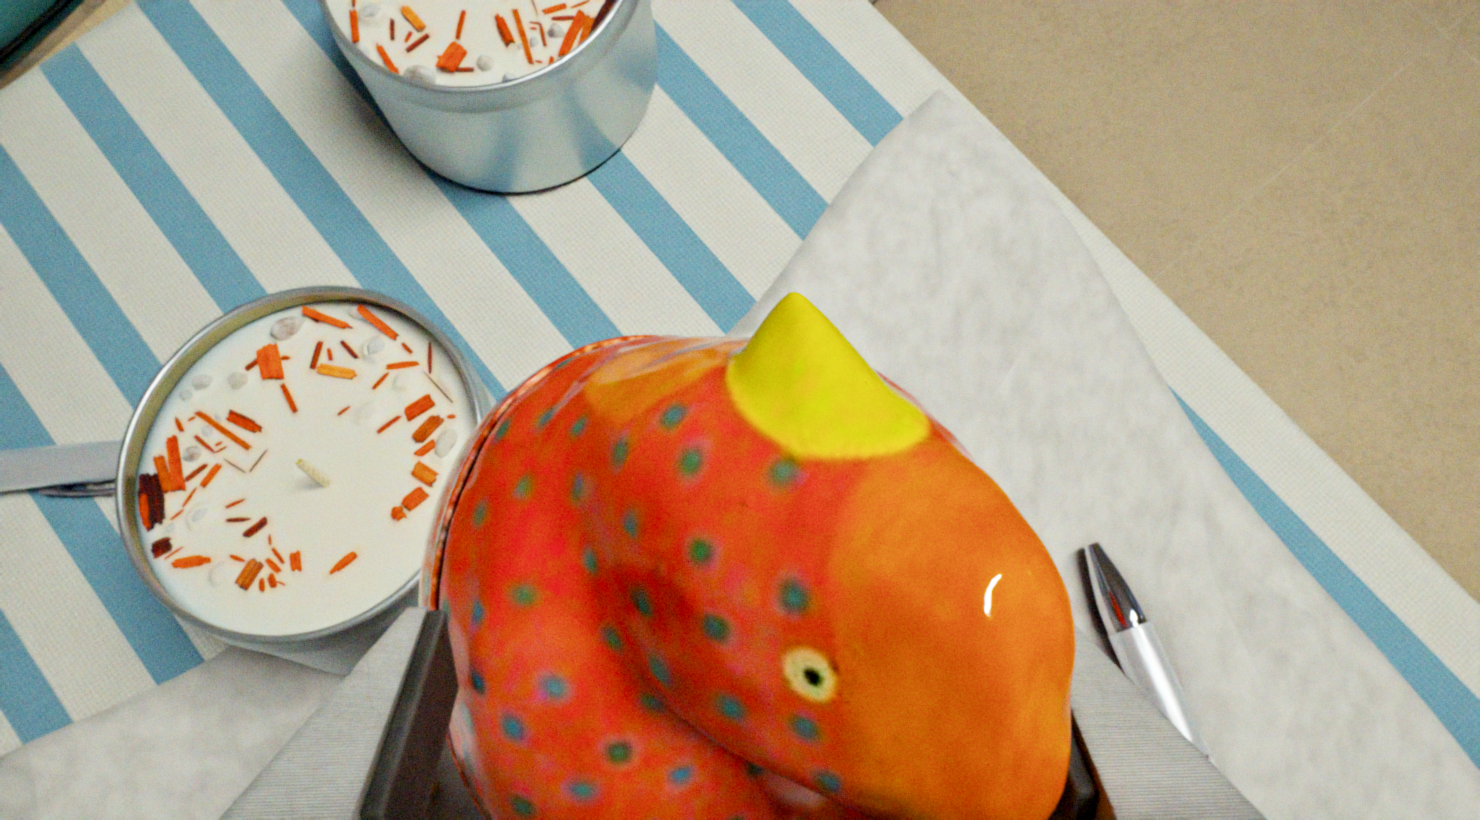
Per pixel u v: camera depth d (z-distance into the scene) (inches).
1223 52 52.09
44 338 11.76
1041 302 11.53
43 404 11.57
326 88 12.44
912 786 3.99
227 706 10.70
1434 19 52.23
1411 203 49.88
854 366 4.13
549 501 4.81
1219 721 10.43
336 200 12.08
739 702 4.29
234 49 12.60
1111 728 4.25
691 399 4.34
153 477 9.42
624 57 10.88
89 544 11.17
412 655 4.74
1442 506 46.36
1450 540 45.99
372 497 9.28
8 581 11.10
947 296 11.58
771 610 4.02
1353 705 10.42
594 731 4.92
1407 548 10.88
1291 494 10.97
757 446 4.09
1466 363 47.91
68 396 11.58
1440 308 48.58
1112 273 11.62
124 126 12.39
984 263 11.66
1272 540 10.84
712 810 5.21
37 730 10.72
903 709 3.87
